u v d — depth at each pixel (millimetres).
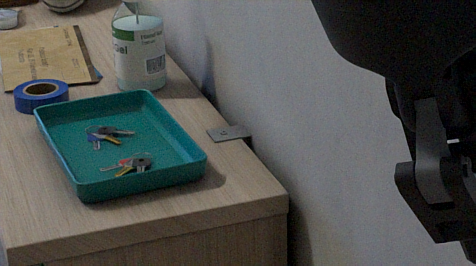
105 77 1198
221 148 1008
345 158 807
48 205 905
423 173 353
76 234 856
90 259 876
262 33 950
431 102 365
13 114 1100
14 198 918
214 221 900
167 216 882
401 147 708
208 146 1013
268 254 943
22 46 1294
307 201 907
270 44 933
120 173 944
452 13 339
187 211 889
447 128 368
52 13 1439
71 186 938
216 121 1071
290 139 923
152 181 916
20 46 1294
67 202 909
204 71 1164
